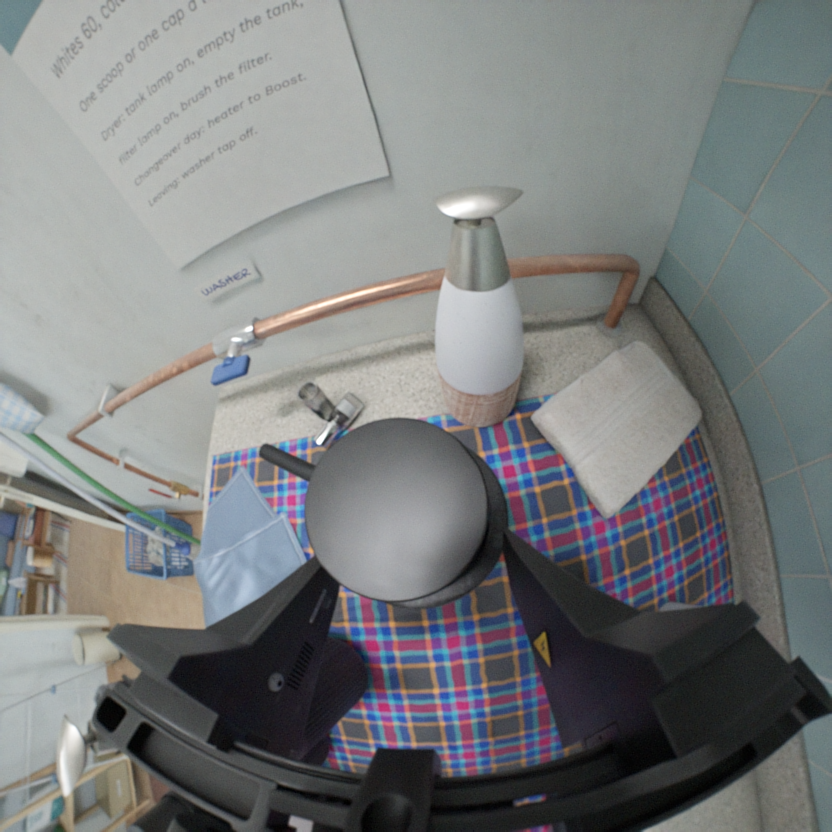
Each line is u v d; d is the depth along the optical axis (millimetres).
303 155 135
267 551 243
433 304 296
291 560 236
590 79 75
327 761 127
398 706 162
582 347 283
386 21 52
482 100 109
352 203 183
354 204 184
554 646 52
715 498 177
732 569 136
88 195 75
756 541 117
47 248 81
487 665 171
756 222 76
